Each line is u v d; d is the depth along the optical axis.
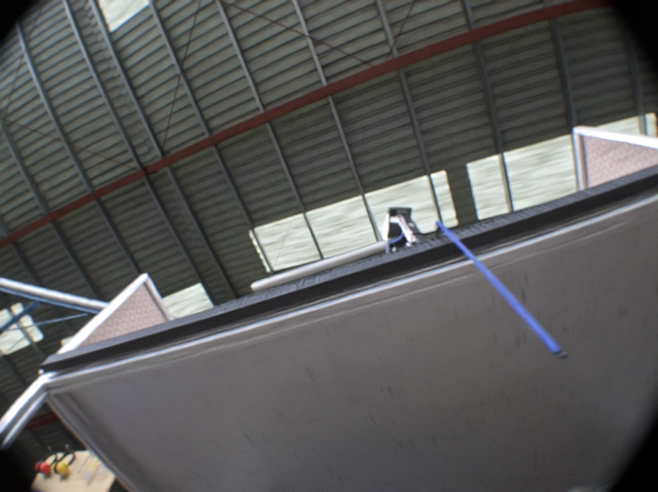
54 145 6.616
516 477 0.945
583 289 0.688
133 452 0.948
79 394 0.862
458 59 5.127
